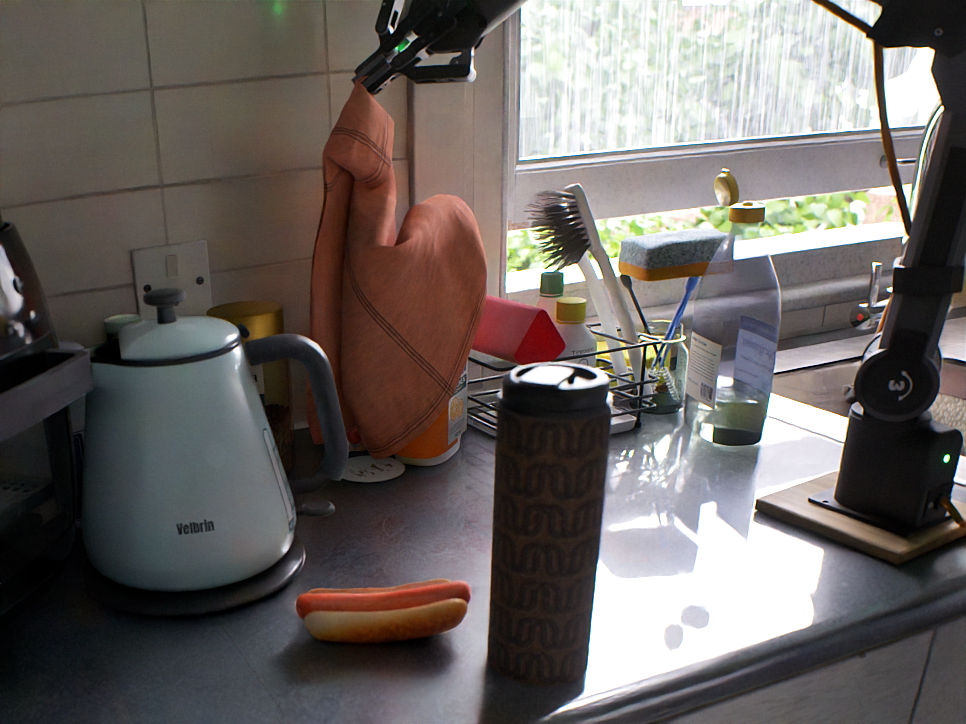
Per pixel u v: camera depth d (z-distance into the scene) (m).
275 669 0.695
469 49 0.844
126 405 0.744
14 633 0.779
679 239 1.004
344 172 0.914
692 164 1.251
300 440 1.133
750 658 0.653
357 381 0.967
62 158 0.978
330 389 0.795
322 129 1.045
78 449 0.930
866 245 1.342
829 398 1.244
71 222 1.006
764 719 0.710
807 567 0.750
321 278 0.943
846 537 0.772
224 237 1.061
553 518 0.589
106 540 0.781
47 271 1.018
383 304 0.924
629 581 0.759
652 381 1.048
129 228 1.026
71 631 0.773
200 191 1.033
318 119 1.040
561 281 1.043
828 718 0.737
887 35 0.644
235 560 0.767
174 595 0.783
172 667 0.711
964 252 0.686
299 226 1.081
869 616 0.681
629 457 0.994
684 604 0.719
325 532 0.897
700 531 0.826
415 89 1.046
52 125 0.963
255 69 1.000
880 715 0.760
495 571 0.638
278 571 0.807
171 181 1.020
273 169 1.047
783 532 0.808
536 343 0.978
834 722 0.742
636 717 0.632
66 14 0.926
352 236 0.915
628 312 1.037
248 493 0.763
